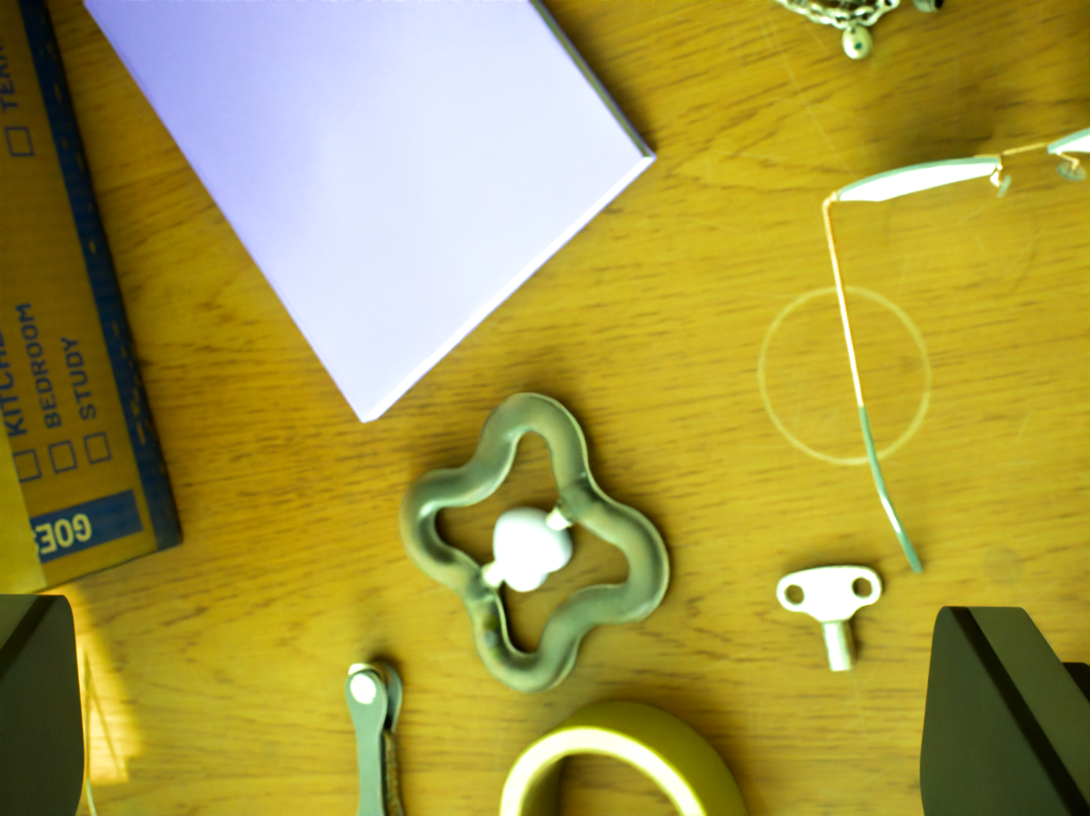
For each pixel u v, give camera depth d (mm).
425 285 607
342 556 663
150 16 656
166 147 677
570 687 615
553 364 595
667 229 562
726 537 569
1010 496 514
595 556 599
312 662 681
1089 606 507
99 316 689
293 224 635
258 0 626
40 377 655
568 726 585
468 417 619
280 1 620
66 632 136
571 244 583
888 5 506
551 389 597
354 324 627
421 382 628
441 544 627
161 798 744
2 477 538
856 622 549
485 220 588
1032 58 489
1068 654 513
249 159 641
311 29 615
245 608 697
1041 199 494
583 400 591
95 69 691
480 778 644
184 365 692
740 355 555
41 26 692
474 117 583
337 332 632
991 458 515
